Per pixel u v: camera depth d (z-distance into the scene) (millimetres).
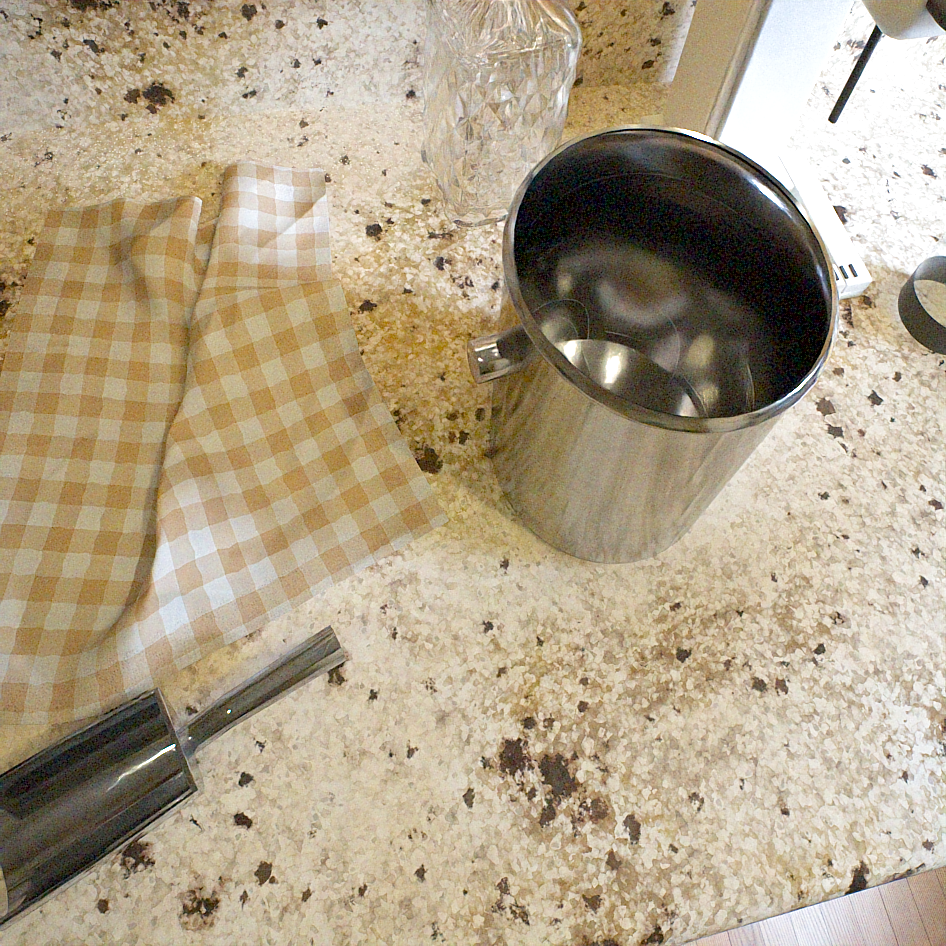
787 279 472
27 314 583
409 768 474
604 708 501
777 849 474
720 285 526
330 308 574
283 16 632
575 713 498
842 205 716
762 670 521
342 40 659
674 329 578
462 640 511
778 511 574
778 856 473
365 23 652
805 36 600
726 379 550
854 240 699
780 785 490
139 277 586
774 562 556
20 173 641
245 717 445
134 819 442
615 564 544
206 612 494
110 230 612
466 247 653
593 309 587
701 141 472
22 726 464
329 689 490
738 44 601
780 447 598
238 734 473
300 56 663
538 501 508
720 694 512
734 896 461
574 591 532
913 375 640
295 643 500
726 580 546
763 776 492
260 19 630
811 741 504
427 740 482
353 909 440
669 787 484
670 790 483
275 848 449
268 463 550
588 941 444
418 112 715
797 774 494
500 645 512
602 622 525
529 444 470
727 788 487
